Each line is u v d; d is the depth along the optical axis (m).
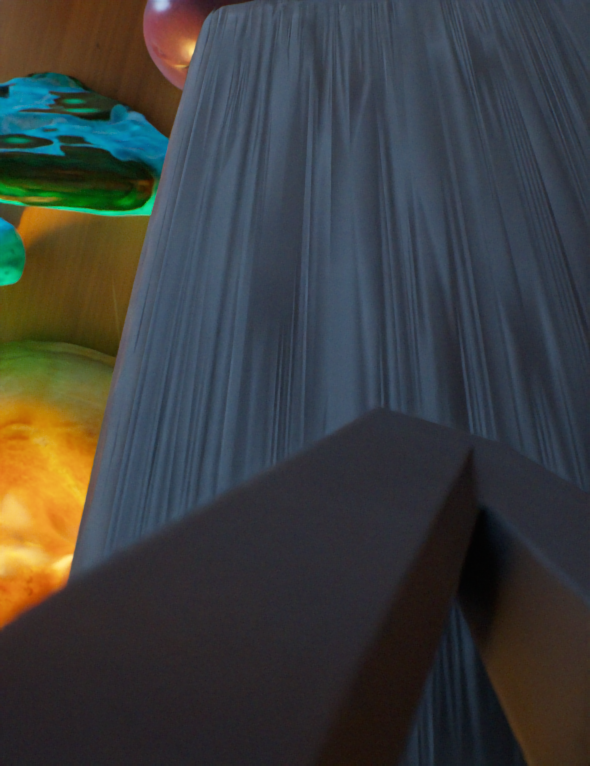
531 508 0.062
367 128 0.124
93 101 0.368
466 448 0.072
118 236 0.404
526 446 0.083
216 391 0.094
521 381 0.088
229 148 0.127
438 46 0.138
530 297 0.096
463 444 0.073
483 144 0.117
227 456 0.088
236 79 0.141
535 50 0.133
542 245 0.102
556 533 0.058
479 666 0.069
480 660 0.069
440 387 0.090
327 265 0.105
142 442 0.091
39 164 0.309
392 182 0.115
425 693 0.068
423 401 0.089
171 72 0.285
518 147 0.116
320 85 0.136
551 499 0.064
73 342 0.424
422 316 0.097
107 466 0.090
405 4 0.151
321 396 0.091
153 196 0.335
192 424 0.092
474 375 0.090
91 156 0.322
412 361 0.093
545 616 0.054
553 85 0.125
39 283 0.425
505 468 0.069
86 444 0.373
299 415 0.090
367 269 0.104
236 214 0.115
